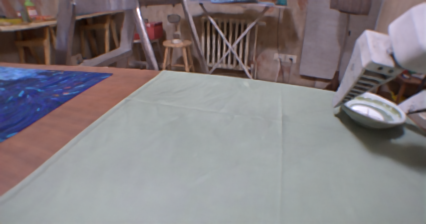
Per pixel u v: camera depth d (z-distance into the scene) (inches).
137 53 109.96
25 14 60.96
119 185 6.32
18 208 5.11
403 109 9.19
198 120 9.80
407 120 10.16
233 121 9.78
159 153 7.76
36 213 5.03
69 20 20.39
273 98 11.98
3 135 8.17
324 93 12.80
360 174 6.72
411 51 4.75
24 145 7.70
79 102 11.30
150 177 6.71
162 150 7.91
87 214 5.26
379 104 10.48
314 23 81.02
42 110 10.36
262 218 5.45
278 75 97.11
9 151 7.29
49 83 14.00
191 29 31.41
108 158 7.38
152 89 12.77
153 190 6.25
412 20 4.79
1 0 62.88
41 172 6.44
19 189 5.69
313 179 6.66
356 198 5.81
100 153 7.59
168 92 12.40
